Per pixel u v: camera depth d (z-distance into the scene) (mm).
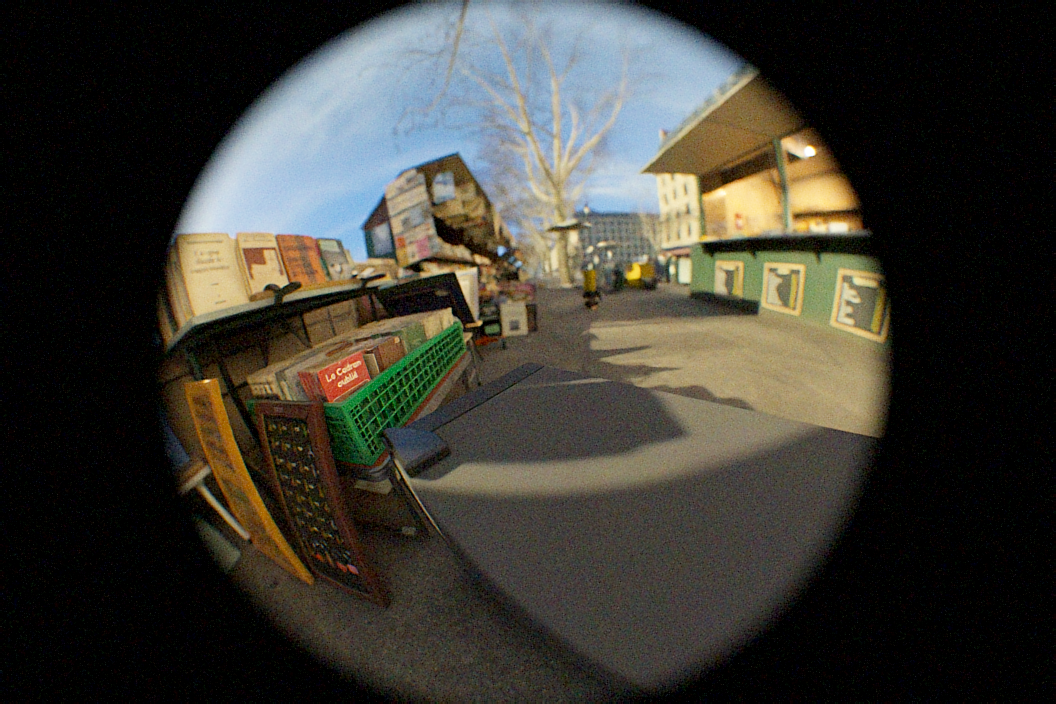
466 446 217
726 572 68
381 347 415
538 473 176
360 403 325
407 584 320
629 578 86
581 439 209
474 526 133
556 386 317
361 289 672
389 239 2072
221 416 200
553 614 75
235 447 216
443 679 152
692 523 105
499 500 154
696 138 1435
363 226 2015
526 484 166
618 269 5138
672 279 6588
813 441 115
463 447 216
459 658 192
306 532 283
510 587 92
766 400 683
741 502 104
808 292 1250
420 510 516
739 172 2011
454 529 131
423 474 182
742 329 1592
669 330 1786
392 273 1911
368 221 1996
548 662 185
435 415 278
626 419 225
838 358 767
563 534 122
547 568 101
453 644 215
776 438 139
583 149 8046
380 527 442
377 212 1979
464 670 172
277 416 280
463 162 1900
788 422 149
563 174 8497
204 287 205
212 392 189
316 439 257
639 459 171
